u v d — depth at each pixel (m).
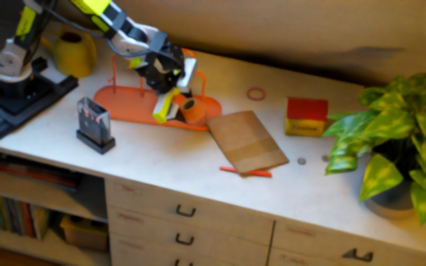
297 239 1.708
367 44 1.721
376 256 1.668
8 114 1.805
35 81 1.881
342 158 1.538
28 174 2.006
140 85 1.897
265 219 1.690
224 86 1.979
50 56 2.044
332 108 1.930
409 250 1.603
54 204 1.962
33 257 2.244
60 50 1.930
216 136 1.818
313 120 1.794
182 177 1.720
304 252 1.735
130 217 1.841
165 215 1.792
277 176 1.736
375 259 1.676
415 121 1.444
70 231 2.121
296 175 1.741
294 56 2.000
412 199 1.472
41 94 1.844
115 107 1.890
